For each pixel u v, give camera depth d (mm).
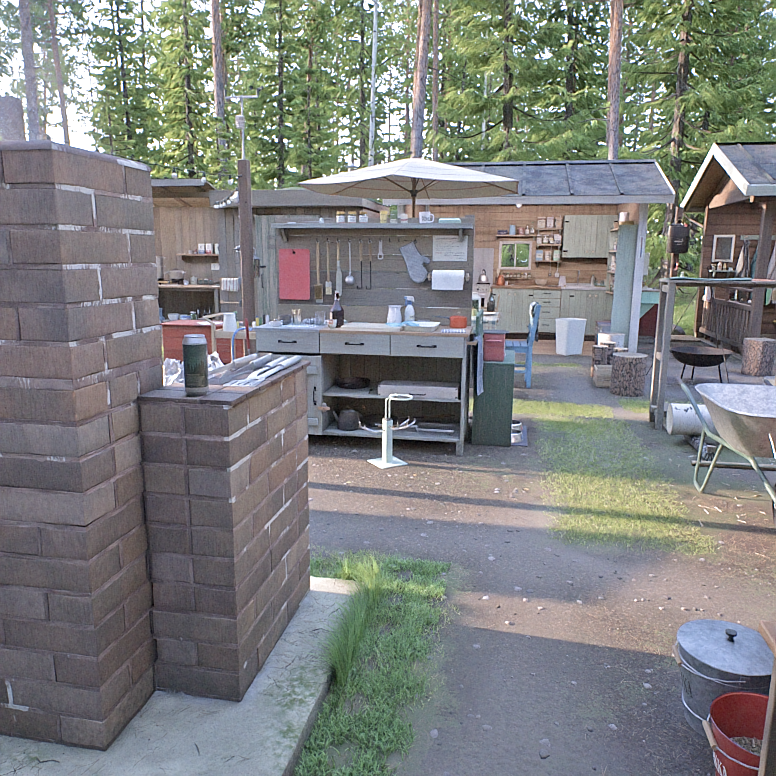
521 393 6770
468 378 4901
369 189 7768
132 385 1831
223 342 8113
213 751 1789
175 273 10782
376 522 3483
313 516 3555
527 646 2389
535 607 2653
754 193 8214
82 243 1592
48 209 1505
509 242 11381
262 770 1725
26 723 1815
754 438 3333
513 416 5797
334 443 4930
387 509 3662
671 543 3242
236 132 34010
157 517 1911
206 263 11036
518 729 1970
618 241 9093
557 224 11042
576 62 27509
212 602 1932
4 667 1791
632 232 9038
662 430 5371
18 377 1608
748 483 4125
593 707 2067
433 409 5090
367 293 5006
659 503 3773
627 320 9271
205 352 1844
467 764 1833
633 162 9781
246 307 6966
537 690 2147
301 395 2427
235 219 10156
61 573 1695
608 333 8215
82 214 1588
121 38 24931
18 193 1511
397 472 4285
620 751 1884
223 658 1963
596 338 9973
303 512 2513
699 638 1966
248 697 2007
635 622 2550
